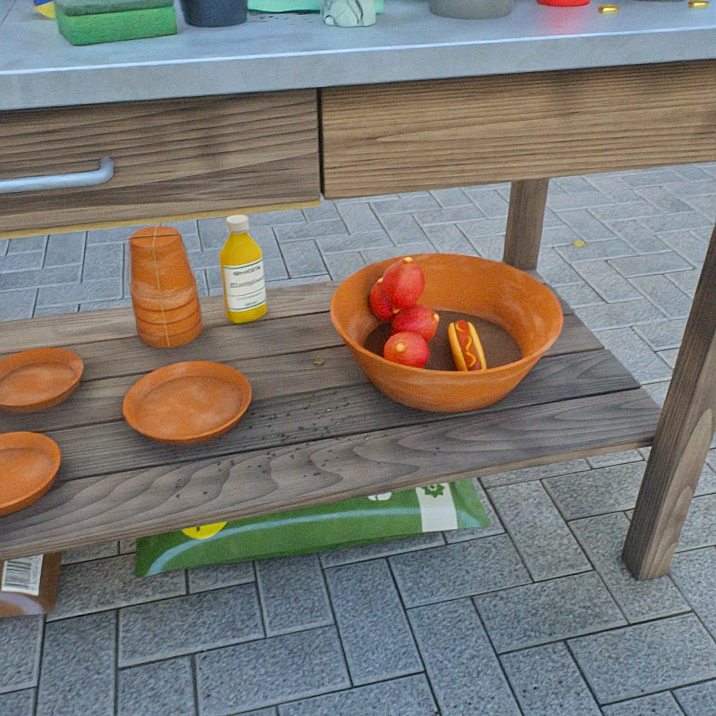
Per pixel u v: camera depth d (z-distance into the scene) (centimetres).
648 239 226.8
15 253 222.1
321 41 66.9
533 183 146.7
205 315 143.8
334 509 125.0
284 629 118.3
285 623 119.1
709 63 77.0
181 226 235.7
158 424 116.8
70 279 208.9
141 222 73.9
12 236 71.8
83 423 118.3
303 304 146.9
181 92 63.4
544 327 124.6
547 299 126.7
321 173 75.0
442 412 120.0
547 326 123.5
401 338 118.5
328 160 73.3
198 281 207.6
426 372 109.1
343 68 65.4
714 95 79.2
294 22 73.2
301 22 73.2
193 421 117.4
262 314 142.7
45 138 65.9
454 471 109.3
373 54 65.3
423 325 125.0
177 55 63.2
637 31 69.8
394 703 108.3
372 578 126.1
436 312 138.9
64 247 224.5
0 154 65.8
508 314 134.0
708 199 250.5
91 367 130.3
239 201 73.2
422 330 125.2
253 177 72.2
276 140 70.7
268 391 124.6
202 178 71.1
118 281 207.7
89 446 113.9
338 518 124.8
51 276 210.4
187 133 68.5
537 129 76.6
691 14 75.3
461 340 125.8
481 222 237.2
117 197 70.2
